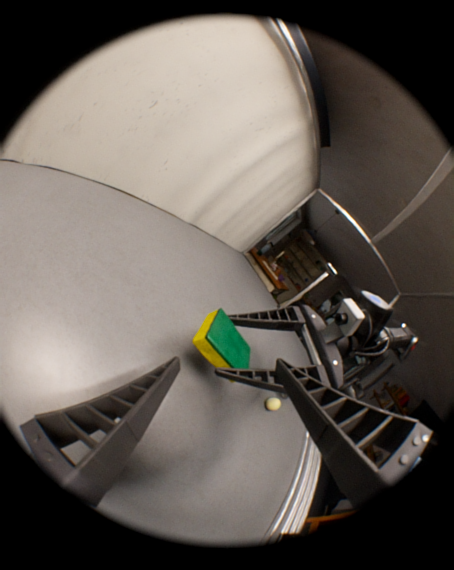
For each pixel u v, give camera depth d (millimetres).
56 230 93
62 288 87
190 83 95
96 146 131
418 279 479
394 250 810
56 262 87
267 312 202
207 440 102
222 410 154
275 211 824
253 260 1723
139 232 271
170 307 223
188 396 140
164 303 218
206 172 412
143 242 264
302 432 205
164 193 399
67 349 64
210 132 277
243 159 415
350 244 1894
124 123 129
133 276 197
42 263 65
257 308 555
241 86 133
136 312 166
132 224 265
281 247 3929
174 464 52
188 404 131
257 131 317
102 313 123
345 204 1332
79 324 91
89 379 68
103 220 193
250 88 142
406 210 172
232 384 207
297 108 218
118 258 188
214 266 486
